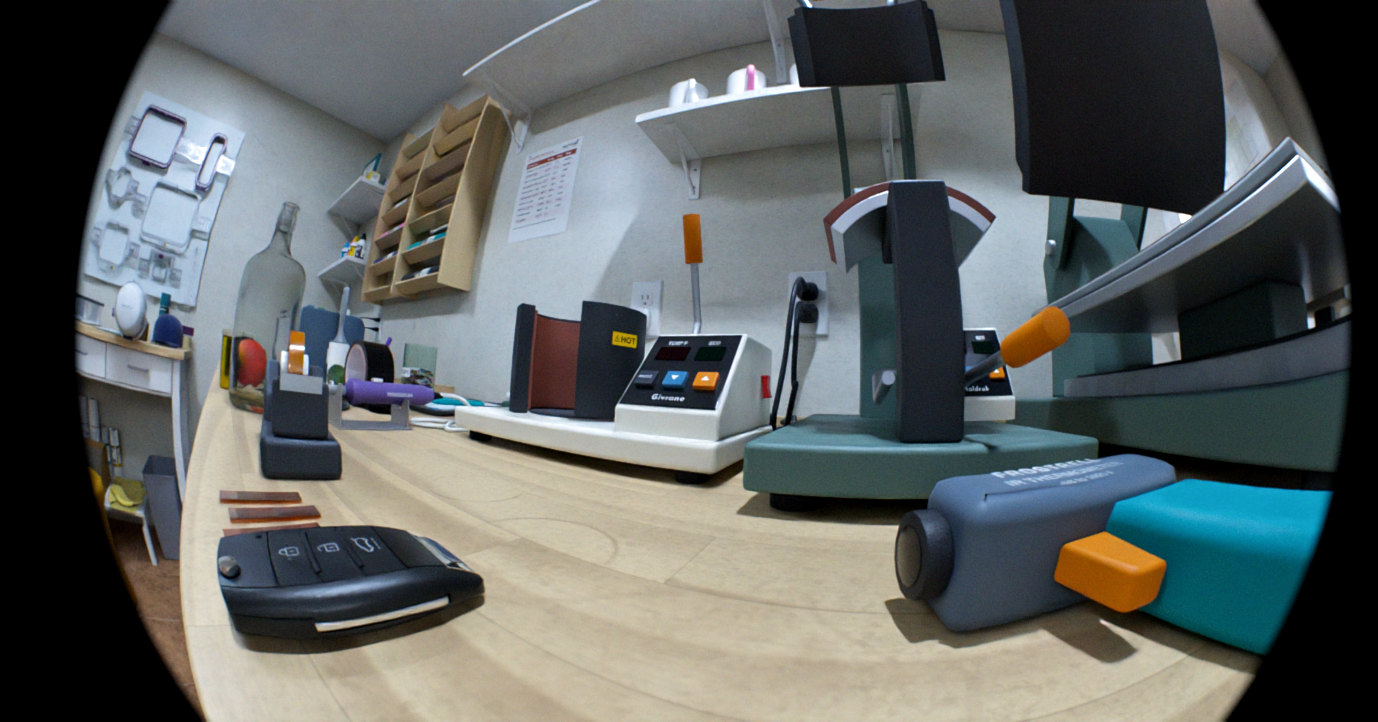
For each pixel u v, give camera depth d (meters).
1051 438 0.158
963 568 0.073
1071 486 0.071
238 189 0.749
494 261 0.972
